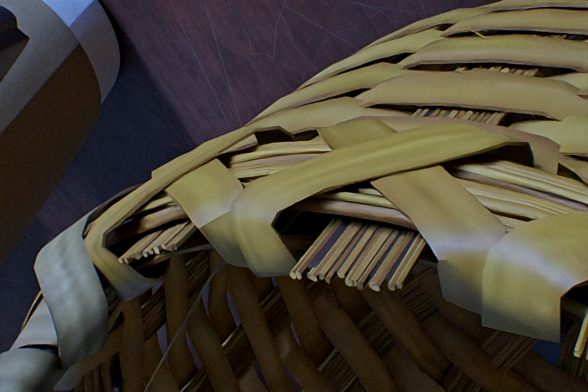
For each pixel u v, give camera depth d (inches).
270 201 3.88
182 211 4.45
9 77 8.13
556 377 9.47
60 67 8.59
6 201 8.01
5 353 4.68
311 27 8.26
